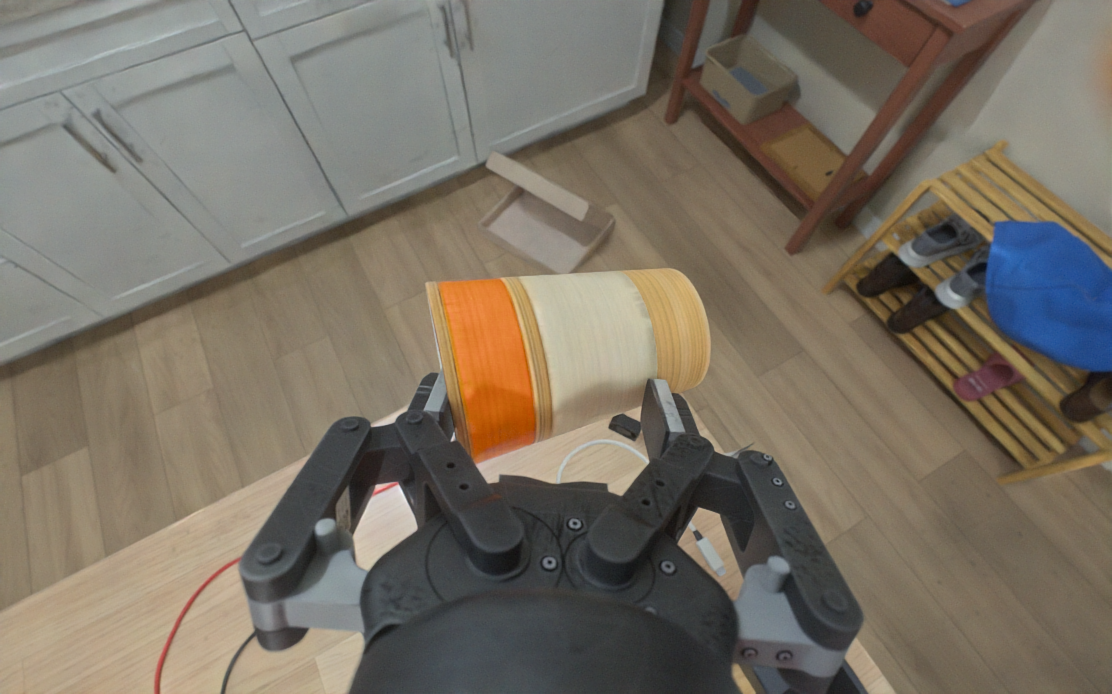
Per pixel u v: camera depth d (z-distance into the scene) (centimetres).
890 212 162.3
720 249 172.6
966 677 118.8
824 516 134.8
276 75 121.0
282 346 159.1
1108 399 115.8
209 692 44.5
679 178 186.6
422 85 142.9
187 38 106.6
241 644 46.1
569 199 147.2
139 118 114.8
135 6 98.4
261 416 149.3
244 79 118.3
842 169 138.3
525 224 178.1
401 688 7.4
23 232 122.0
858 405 147.9
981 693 117.4
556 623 7.6
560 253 172.5
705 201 181.7
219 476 141.8
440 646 7.6
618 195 183.5
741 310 162.2
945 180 122.1
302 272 171.1
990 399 138.8
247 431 147.4
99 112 108.2
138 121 115.2
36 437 147.5
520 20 141.8
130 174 122.6
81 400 152.3
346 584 11.6
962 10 100.1
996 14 99.7
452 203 183.1
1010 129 124.2
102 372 156.2
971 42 111.2
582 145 194.5
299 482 13.3
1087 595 125.8
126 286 147.6
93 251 134.3
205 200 138.4
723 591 11.6
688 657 7.9
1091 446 139.5
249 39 112.8
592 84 174.3
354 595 11.3
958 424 145.0
